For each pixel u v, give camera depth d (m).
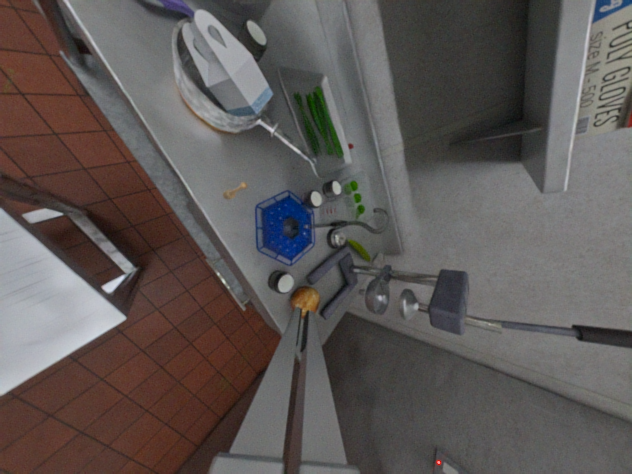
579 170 0.462
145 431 0.906
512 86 0.461
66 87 0.749
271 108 0.480
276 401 0.088
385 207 0.843
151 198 0.934
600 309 0.572
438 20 0.482
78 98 0.771
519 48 0.427
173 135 0.328
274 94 0.487
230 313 1.212
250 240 0.432
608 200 0.458
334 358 1.331
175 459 0.990
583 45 0.237
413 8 0.498
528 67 0.404
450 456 0.757
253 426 0.077
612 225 0.473
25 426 0.673
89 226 0.706
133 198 0.886
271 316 0.473
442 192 0.684
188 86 0.294
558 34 0.244
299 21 0.557
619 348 0.591
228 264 0.517
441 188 0.679
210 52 0.304
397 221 0.868
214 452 1.010
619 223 0.465
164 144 0.319
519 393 0.846
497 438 0.755
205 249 0.937
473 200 0.635
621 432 0.668
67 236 0.746
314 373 0.107
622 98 0.272
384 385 1.067
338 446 0.082
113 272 0.836
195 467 0.979
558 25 0.241
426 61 0.534
